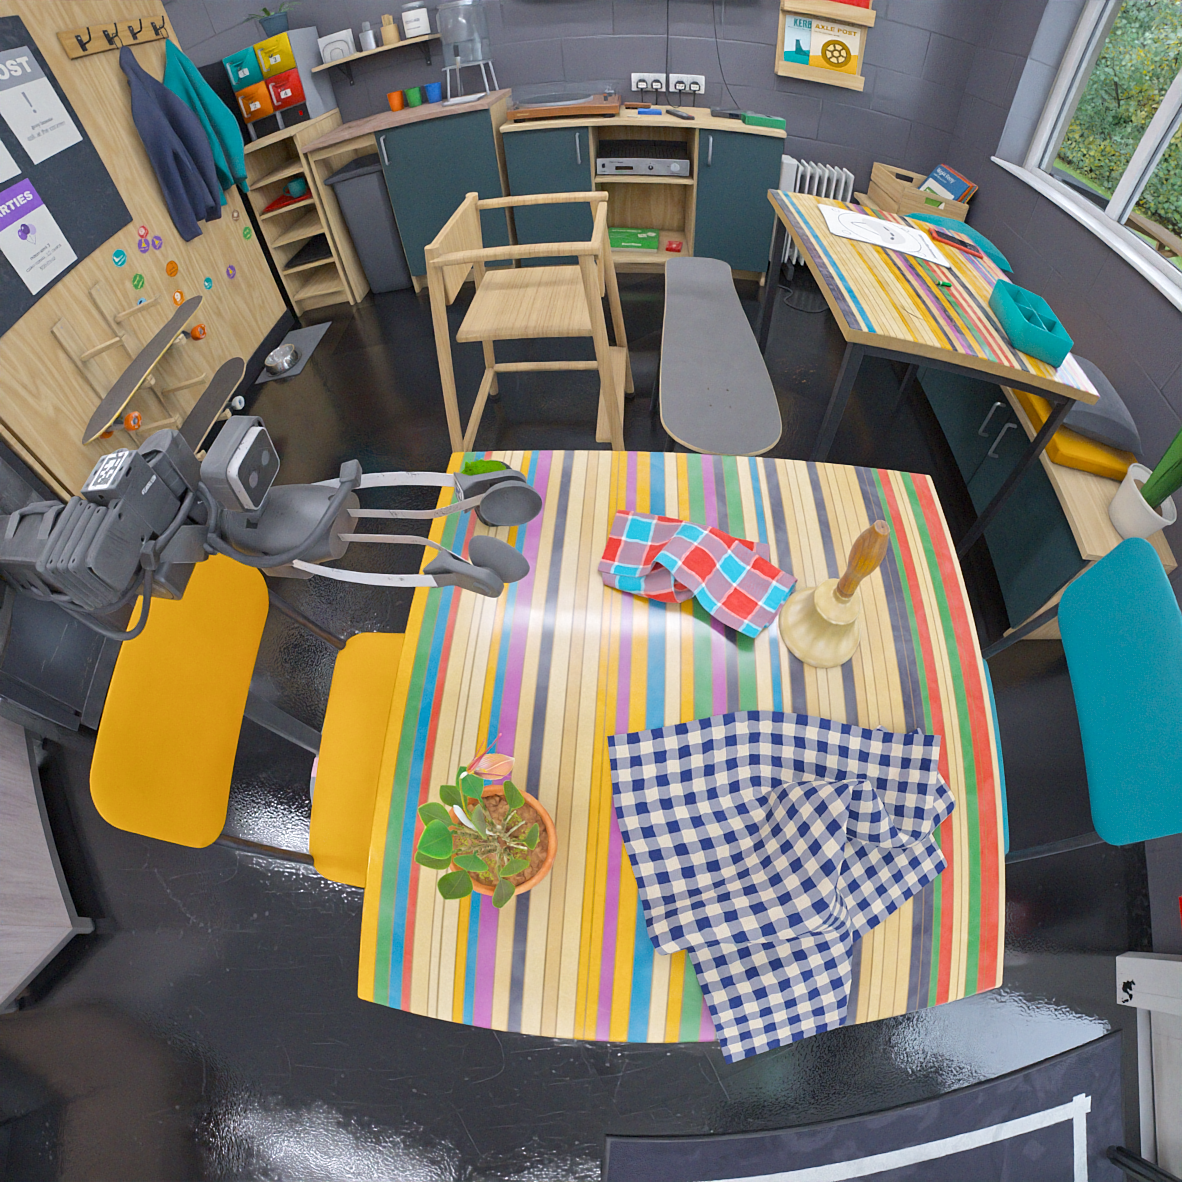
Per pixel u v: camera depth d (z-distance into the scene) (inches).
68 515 8.94
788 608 18.98
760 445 38.38
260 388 75.77
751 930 12.48
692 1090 30.45
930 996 11.99
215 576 21.81
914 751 15.05
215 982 34.00
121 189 36.03
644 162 63.79
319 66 47.74
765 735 17.16
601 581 20.30
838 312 29.78
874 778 15.72
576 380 68.97
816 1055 30.89
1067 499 35.63
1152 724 14.93
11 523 9.39
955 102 49.37
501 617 19.78
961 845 14.53
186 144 40.80
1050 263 44.19
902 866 14.49
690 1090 30.46
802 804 14.23
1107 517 34.59
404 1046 32.81
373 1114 28.77
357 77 55.11
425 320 79.82
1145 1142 17.56
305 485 13.70
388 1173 25.44
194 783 18.78
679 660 18.67
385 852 15.76
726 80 57.30
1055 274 43.92
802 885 12.79
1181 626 13.93
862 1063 29.71
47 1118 21.49
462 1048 33.02
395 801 16.62
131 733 15.66
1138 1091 20.53
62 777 43.62
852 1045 30.84
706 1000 12.74
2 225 23.09
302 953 36.71
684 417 40.53
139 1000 31.35
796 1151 25.72
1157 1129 17.59
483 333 42.78
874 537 13.62
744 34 48.84
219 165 48.32
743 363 43.84
